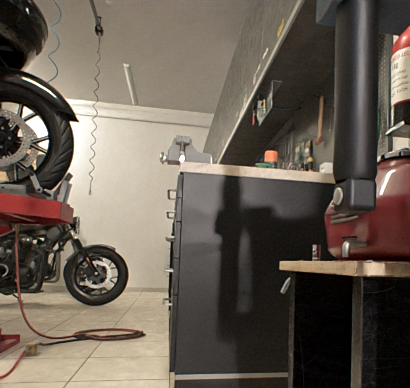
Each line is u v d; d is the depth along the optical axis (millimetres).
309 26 1838
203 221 1443
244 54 2926
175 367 1394
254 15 2604
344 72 487
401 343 554
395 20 533
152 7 3854
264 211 1490
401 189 616
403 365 553
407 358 555
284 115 2946
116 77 5366
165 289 6346
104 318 3356
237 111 3134
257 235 1479
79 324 3014
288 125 3032
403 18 529
